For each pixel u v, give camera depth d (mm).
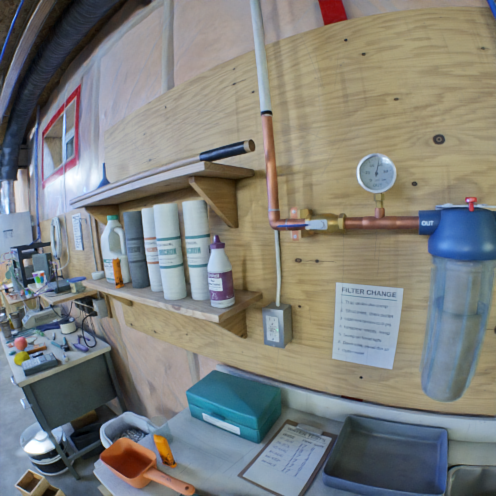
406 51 389
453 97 366
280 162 602
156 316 1001
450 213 332
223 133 675
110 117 1036
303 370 669
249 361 769
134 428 1008
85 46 1178
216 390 665
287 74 544
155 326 1021
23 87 1207
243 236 699
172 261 659
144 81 852
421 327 486
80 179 1302
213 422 629
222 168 544
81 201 854
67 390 1104
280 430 604
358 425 559
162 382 1135
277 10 531
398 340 518
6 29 699
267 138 505
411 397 512
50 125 1540
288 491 413
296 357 674
